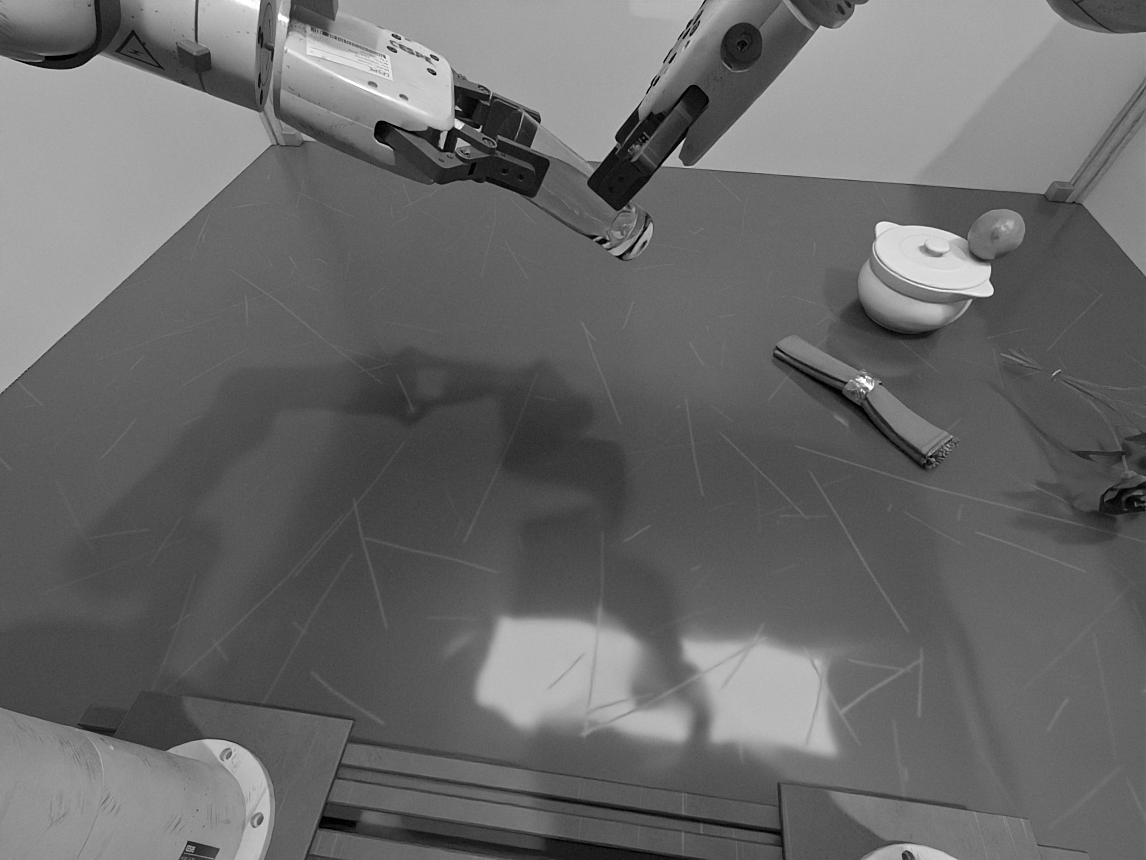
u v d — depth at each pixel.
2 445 0.640
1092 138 0.967
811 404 0.699
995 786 0.440
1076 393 0.718
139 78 0.831
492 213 0.978
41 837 0.229
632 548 0.568
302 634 0.509
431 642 0.506
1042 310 0.826
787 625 0.520
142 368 0.723
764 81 0.282
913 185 1.064
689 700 0.477
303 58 0.304
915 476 0.631
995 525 0.591
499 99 0.399
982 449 0.657
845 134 1.011
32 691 0.475
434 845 0.412
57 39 0.237
